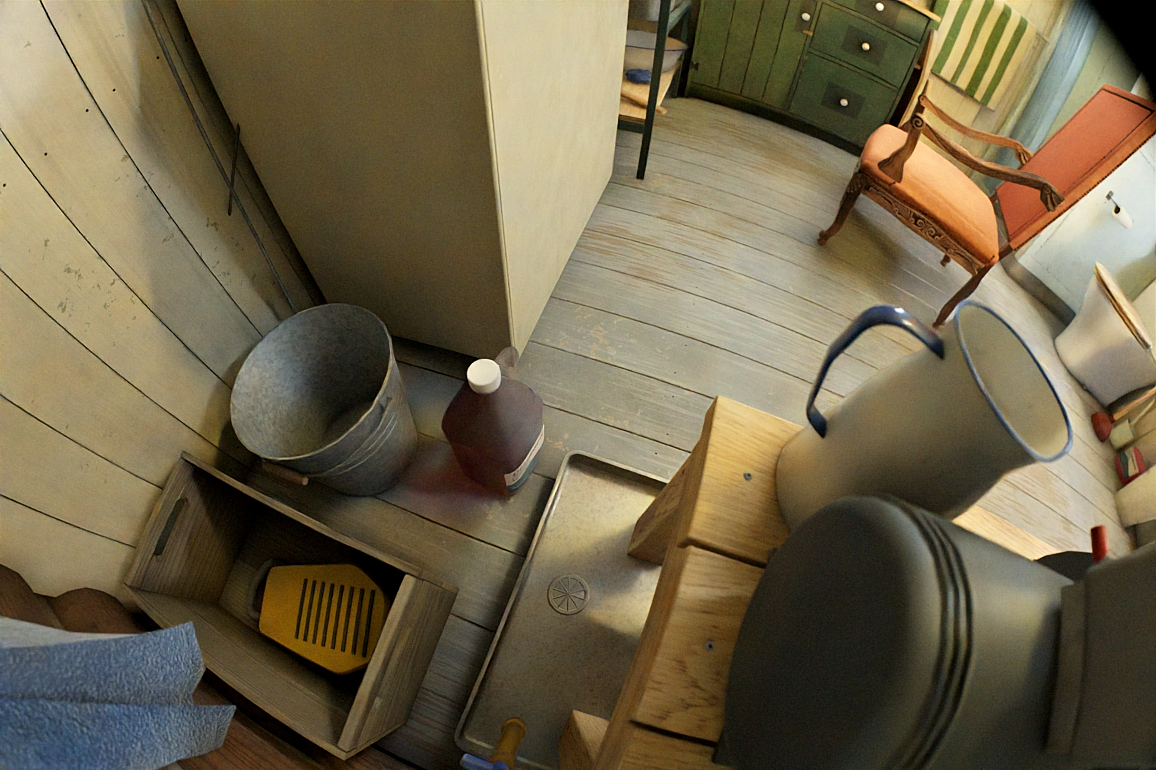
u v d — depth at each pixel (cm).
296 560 69.8
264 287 66.6
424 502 74.4
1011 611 8.7
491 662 62.3
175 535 54.3
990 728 7.2
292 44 29.0
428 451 78.3
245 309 64.3
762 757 14.3
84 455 40.8
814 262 97.8
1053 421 12.2
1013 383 14.9
